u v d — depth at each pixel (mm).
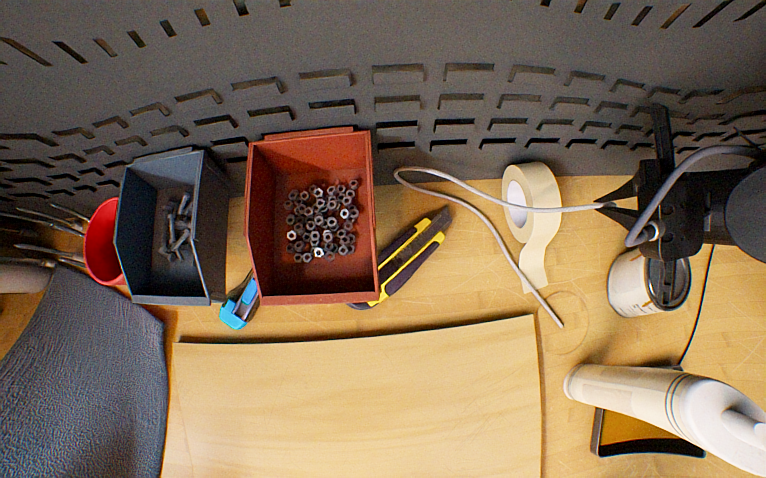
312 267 349
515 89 270
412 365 377
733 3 168
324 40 210
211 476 330
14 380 370
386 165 396
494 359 376
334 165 365
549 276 417
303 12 184
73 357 379
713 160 395
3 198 478
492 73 242
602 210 297
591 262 420
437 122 463
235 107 267
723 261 413
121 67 187
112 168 310
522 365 373
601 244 427
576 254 424
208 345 382
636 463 336
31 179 456
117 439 348
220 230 344
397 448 349
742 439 165
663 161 221
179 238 358
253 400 364
